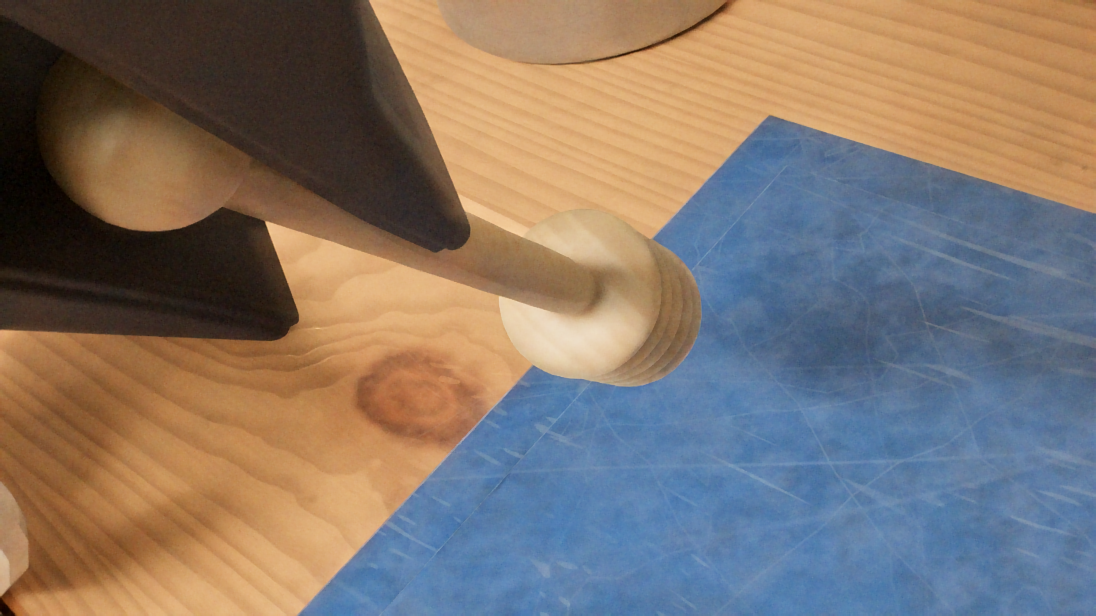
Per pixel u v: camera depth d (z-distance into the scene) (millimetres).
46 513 246
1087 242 214
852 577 180
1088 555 174
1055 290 207
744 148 252
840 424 199
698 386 211
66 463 255
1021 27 277
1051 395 193
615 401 213
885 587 178
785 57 290
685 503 196
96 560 235
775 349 213
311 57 59
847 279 220
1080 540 176
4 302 71
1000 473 186
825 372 207
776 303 220
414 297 264
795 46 292
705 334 219
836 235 228
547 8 294
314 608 200
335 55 59
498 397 239
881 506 187
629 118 288
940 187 231
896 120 266
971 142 256
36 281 71
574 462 206
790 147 249
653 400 211
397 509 211
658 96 291
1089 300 204
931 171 235
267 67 58
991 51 274
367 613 197
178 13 51
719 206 242
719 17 307
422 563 201
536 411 217
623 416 211
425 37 333
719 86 288
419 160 78
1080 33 271
